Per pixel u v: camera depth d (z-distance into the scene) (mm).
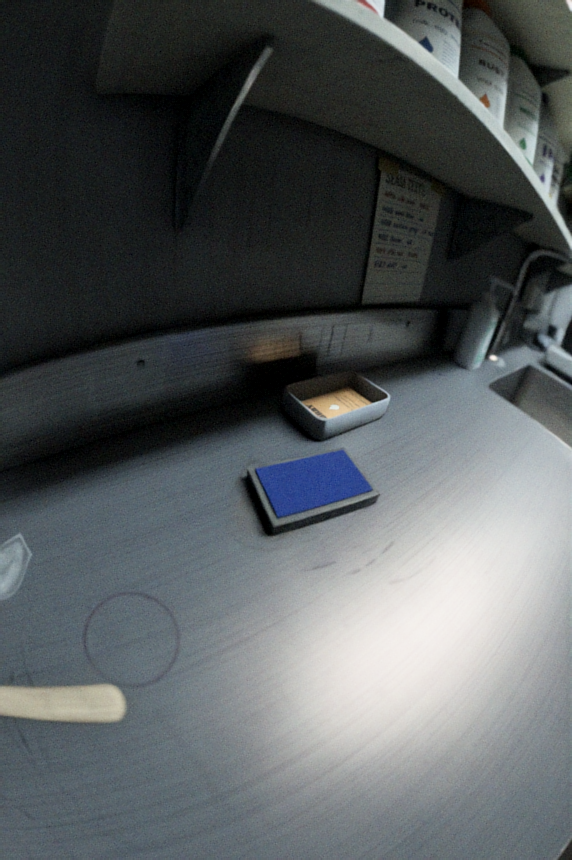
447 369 526
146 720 114
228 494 257
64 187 152
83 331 235
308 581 202
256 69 88
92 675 127
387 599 193
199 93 133
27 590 157
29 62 59
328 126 212
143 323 266
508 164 168
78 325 229
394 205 323
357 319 396
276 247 292
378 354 468
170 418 326
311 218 289
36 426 235
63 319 217
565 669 129
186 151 177
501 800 64
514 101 161
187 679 140
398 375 472
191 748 106
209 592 188
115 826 54
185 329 278
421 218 359
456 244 428
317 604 189
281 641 167
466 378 508
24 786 52
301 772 100
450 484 290
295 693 140
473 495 280
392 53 71
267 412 355
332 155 247
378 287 401
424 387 452
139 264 230
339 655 161
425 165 275
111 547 201
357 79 109
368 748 111
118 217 194
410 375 479
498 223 348
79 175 152
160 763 95
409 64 78
